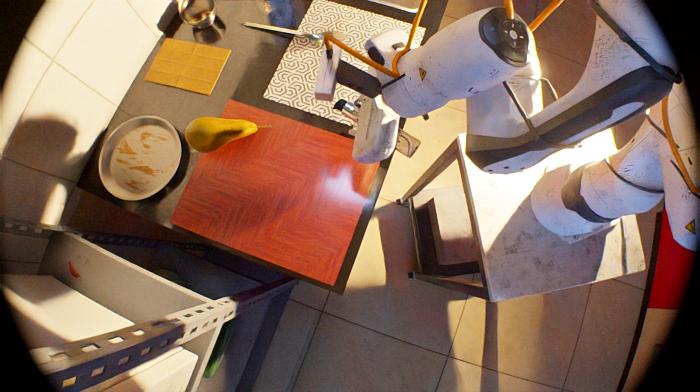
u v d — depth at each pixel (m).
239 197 0.615
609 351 1.309
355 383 1.305
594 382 1.277
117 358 0.260
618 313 1.350
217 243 0.598
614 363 1.293
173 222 0.604
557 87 1.626
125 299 0.535
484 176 0.667
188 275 0.931
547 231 0.639
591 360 1.303
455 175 1.514
